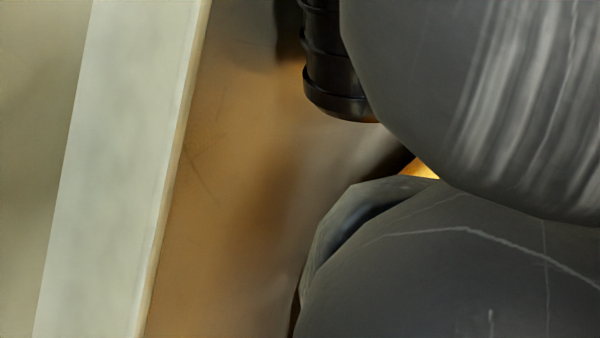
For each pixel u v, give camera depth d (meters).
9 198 0.144
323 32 0.152
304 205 0.174
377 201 0.061
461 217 0.054
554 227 0.055
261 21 0.161
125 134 0.144
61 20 0.141
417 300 0.052
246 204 0.168
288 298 0.178
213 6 0.156
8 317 0.149
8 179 0.143
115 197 0.145
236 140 0.164
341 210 0.061
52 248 0.149
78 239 0.149
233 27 0.159
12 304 0.149
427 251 0.054
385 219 0.057
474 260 0.053
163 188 0.139
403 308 0.052
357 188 0.061
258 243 0.172
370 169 0.179
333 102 0.154
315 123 0.171
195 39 0.136
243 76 0.162
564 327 0.052
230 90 0.161
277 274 0.175
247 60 0.162
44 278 0.150
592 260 0.053
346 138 0.175
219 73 0.160
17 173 0.144
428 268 0.053
